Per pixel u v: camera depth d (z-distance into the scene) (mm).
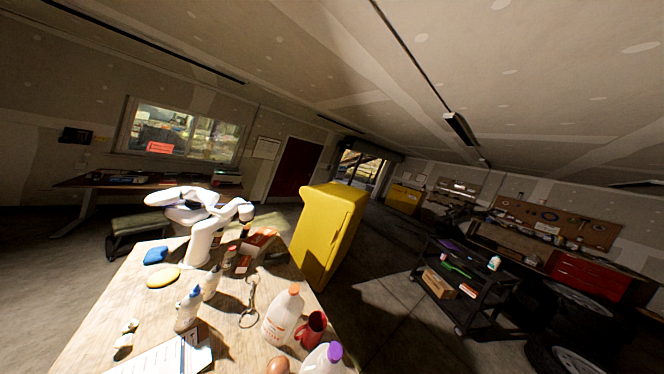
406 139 2815
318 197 1628
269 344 556
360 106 1652
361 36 714
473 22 538
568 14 453
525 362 1358
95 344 463
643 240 2569
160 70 1931
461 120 1393
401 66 856
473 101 1036
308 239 1673
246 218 863
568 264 2671
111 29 1140
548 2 437
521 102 923
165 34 1114
